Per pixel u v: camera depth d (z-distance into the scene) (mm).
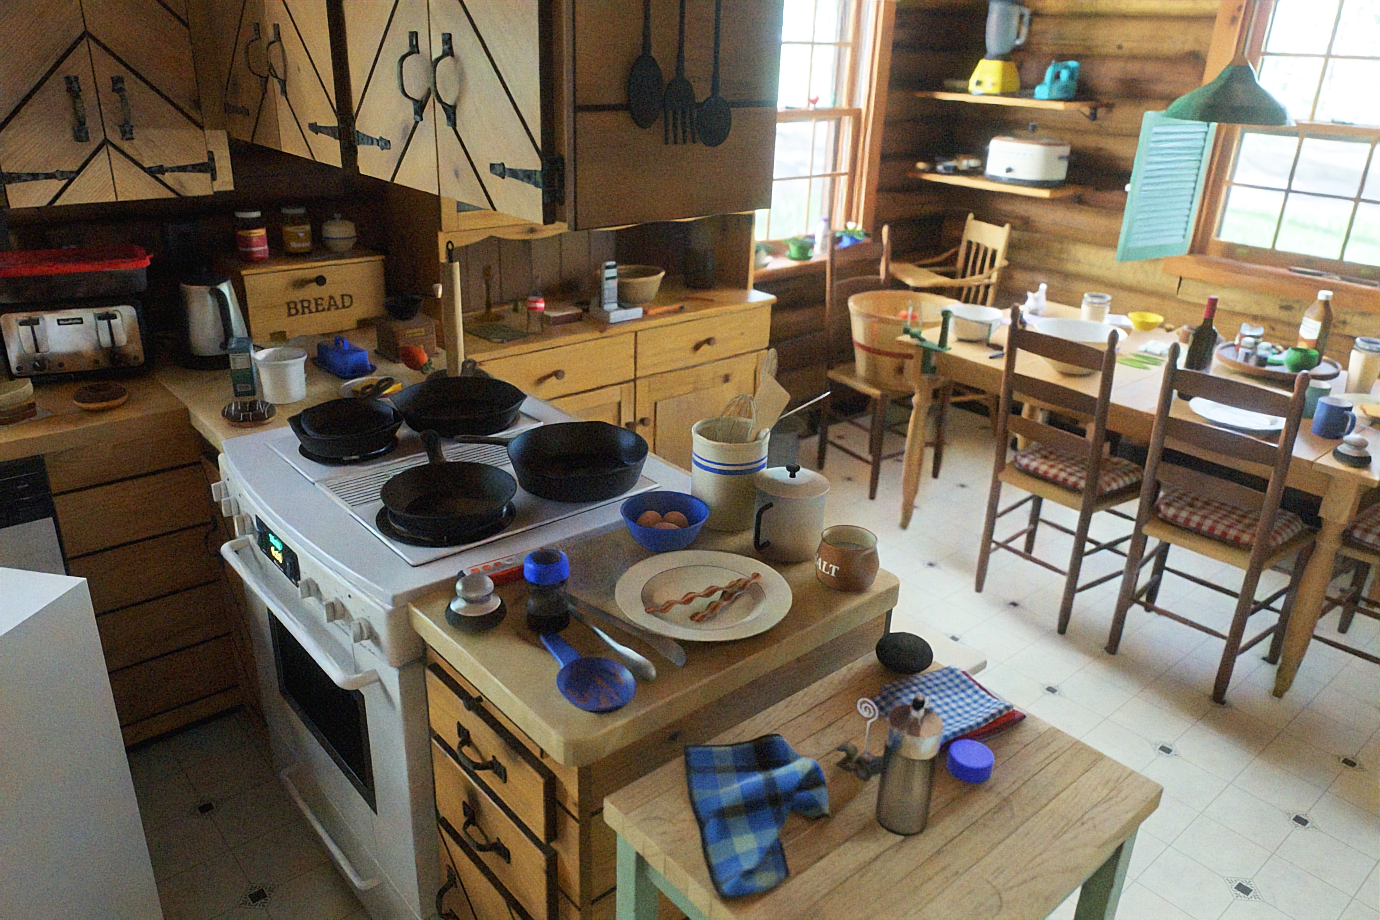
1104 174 4286
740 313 3545
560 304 3406
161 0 2167
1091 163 4303
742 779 1262
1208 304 2899
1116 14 4108
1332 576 2949
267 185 2798
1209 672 3015
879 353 3862
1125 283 4317
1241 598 2747
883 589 1597
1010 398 3109
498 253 3313
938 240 4947
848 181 4424
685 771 1278
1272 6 3733
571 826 1326
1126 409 2941
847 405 4870
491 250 3292
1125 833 1235
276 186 2815
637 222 1439
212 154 2347
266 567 1982
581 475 1723
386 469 1915
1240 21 3735
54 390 2293
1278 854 2342
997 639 3141
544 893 1393
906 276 4387
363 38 1684
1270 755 2670
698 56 1418
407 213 2912
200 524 2356
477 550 1637
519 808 1390
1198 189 3931
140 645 2349
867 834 1188
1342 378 3259
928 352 3395
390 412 2001
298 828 2311
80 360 2322
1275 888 2246
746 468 1719
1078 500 3038
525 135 1390
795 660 1521
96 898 1810
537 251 3410
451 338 2392
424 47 1540
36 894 1667
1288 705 2877
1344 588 3517
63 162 2142
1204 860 2316
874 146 4384
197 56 2265
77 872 1756
